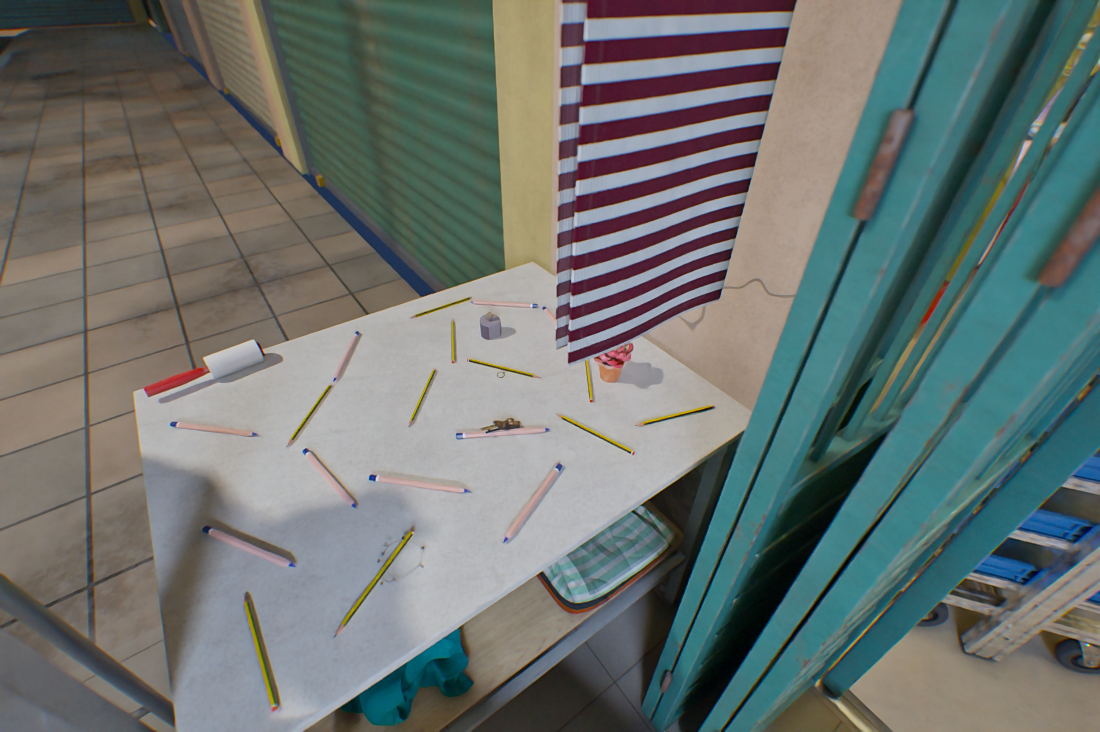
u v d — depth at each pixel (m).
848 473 0.811
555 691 1.288
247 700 0.605
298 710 0.598
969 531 0.849
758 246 0.951
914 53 0.346
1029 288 0.343
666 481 0.870
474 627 1.139
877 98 0.373
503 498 0.838
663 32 0.474
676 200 0.614
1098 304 0.316
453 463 0.894
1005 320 0.360
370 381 1.062
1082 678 1.320
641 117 0.512
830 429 0.623
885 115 0.374
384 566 0.735
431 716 1.003
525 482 0.864
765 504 0.625
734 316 1.058
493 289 1.361
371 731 0.982
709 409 1.010
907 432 0.447
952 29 0.326
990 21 0.309
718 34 0.517
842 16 0.706
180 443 0.921
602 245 0.577
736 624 0.986
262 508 0.816
